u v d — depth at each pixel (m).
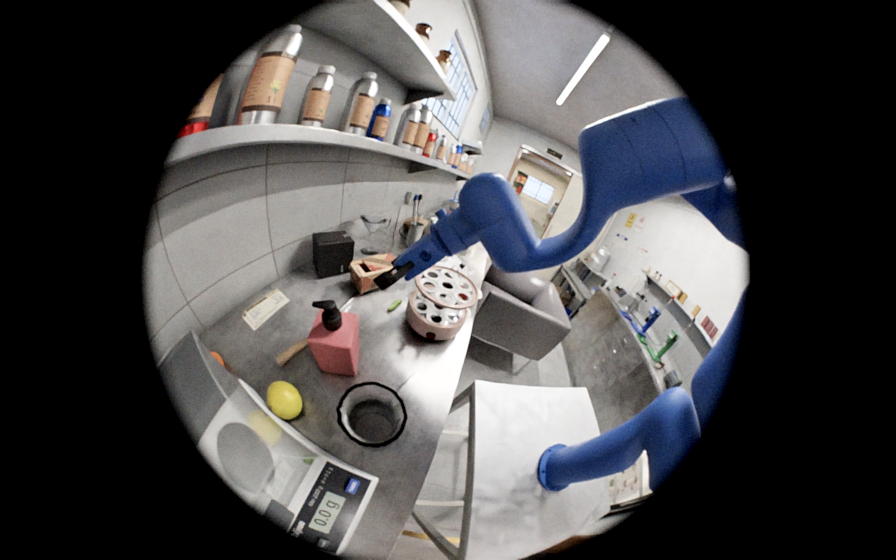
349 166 0.512
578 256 2.718
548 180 4.239
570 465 0.152
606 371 1.073
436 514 0.393
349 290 0.503
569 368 1.640
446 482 0.596
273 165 0.256
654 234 1.292
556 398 0.363
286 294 0.392
